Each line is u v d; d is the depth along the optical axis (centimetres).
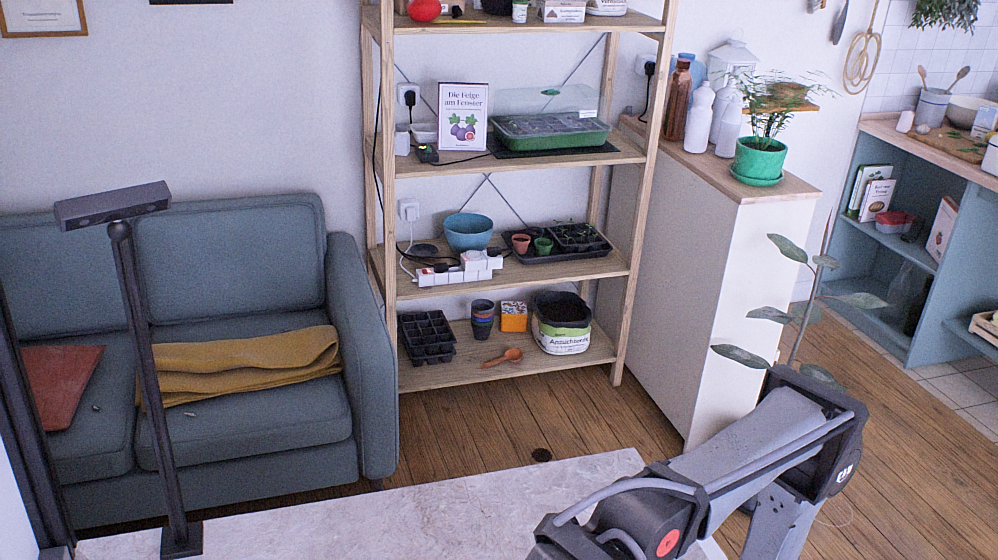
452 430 275.6
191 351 223.5
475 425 278.7
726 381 257.5
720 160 250.4
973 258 303.9
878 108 332.0
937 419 294.3
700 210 243.9
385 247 244.3
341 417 215.7
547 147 256.2
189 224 237.7
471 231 288.1
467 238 271.4
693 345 256.2
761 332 251.7
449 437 272.2
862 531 241.6
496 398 293.3
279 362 223.6
